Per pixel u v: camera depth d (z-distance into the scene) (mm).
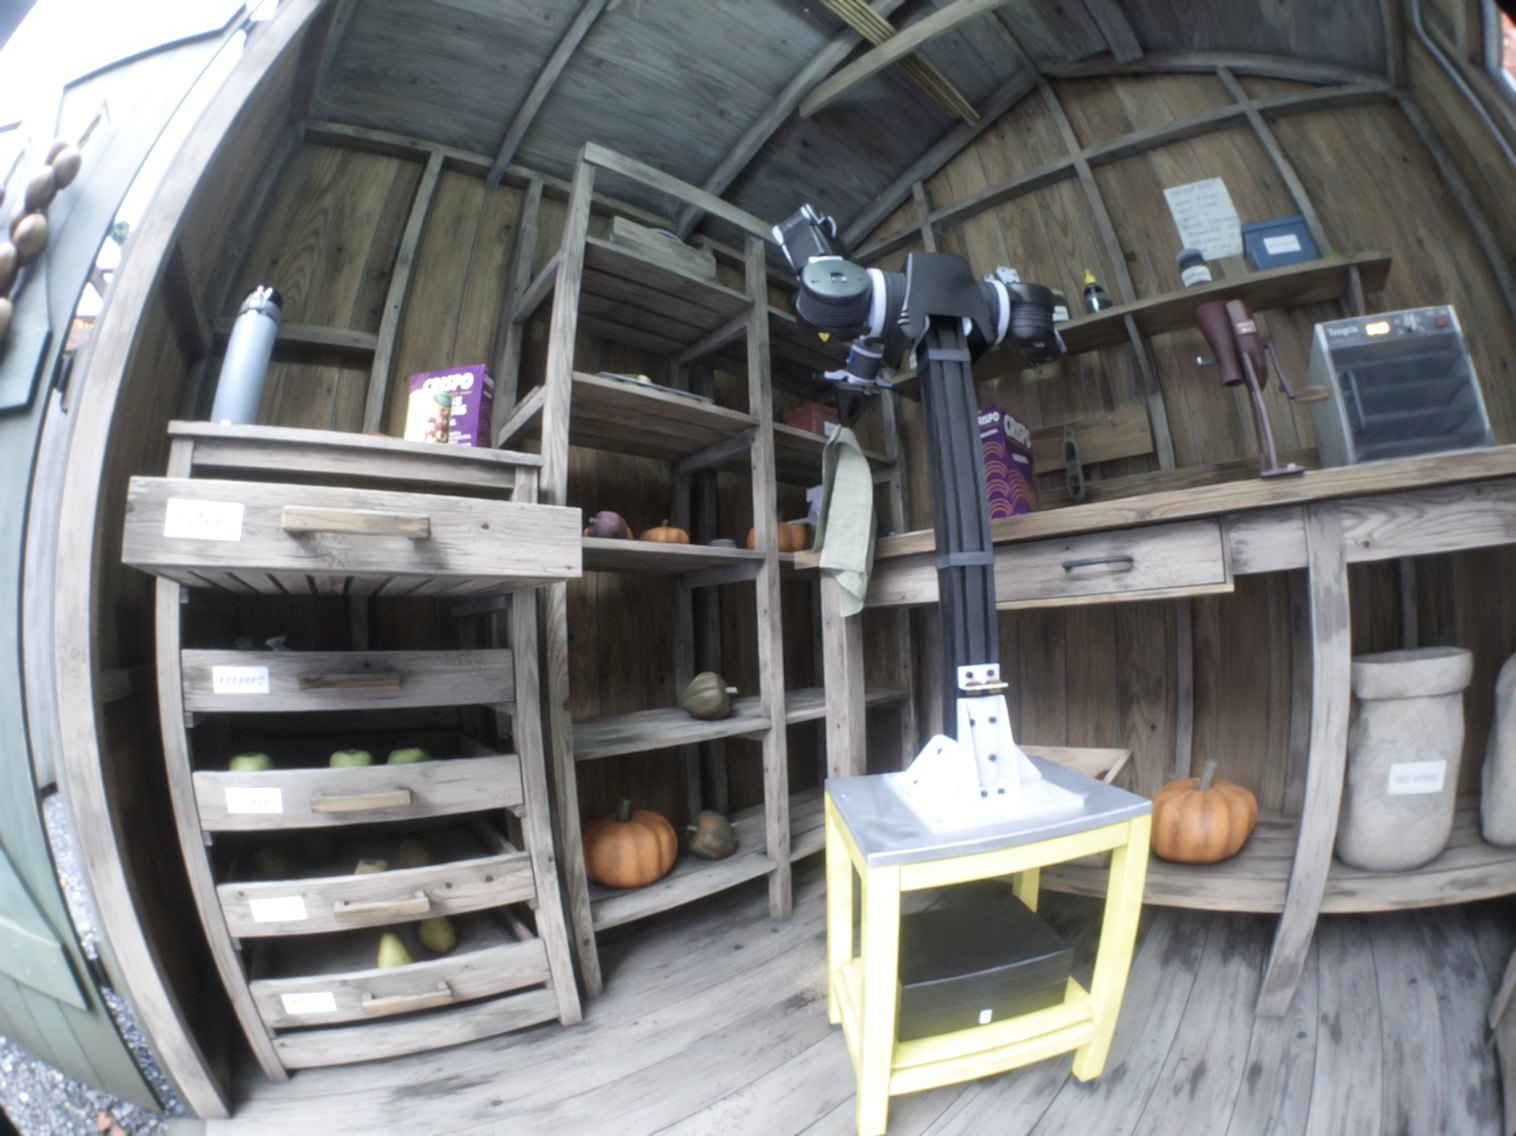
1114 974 537
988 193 1463
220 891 452
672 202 1614
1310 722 573
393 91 905
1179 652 1120
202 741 761
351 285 1035
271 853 618
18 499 228
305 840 728
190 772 461
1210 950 748
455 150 1142
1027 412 1487
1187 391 1141
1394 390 503
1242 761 1017
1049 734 1418
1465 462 337
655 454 1500
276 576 481
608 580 1506
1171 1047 535
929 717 1709
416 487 912
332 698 628
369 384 1058
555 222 1434
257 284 858
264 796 534
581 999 870
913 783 731
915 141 1573
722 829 1236
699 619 1683
